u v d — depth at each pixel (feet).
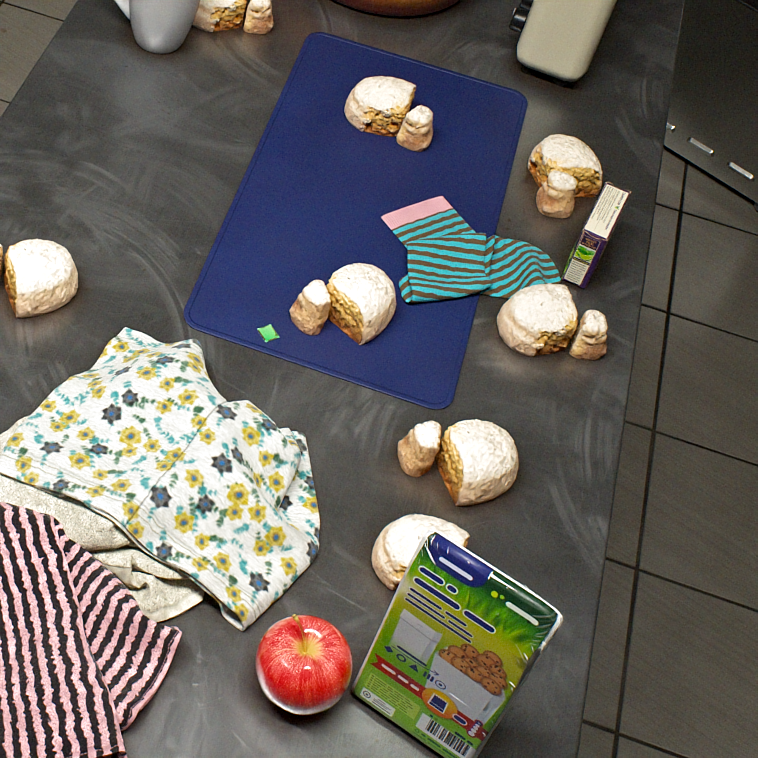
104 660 3.694
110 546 3.829
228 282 4.679
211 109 5.262
